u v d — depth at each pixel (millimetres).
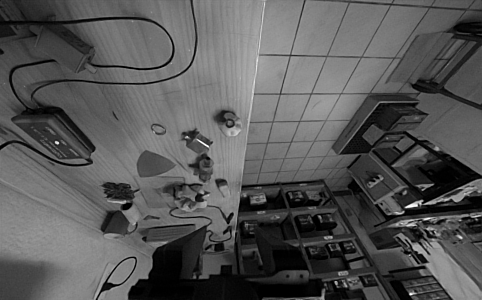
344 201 2736
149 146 417
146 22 235
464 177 1182
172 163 476
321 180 2467
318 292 125
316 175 2379
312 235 2301
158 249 140
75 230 533
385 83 1342
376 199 1853
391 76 1300
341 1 920
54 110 304
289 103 1392
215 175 550
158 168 486
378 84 1348
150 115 350
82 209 541
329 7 932
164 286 131
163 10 227
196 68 289
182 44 260
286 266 129
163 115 353
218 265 1988
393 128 1320
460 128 1214
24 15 216
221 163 504
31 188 399
